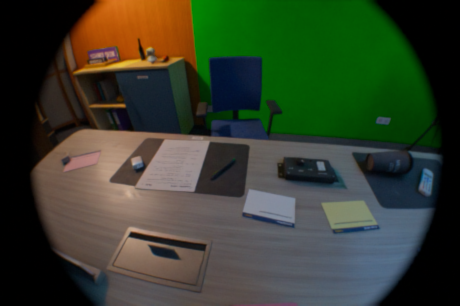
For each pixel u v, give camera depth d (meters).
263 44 1.727
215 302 0.345
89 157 0.727
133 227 0.480
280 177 0.633
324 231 0.471
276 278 0.382
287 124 2.230
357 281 0.363
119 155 0.742
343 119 2.087
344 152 0.751
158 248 0.428
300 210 0.527
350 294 0.342
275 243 0.449
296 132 2.281
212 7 1.574
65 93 2.220
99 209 0.523
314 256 0.418
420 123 1.935
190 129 2.262
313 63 1.768
